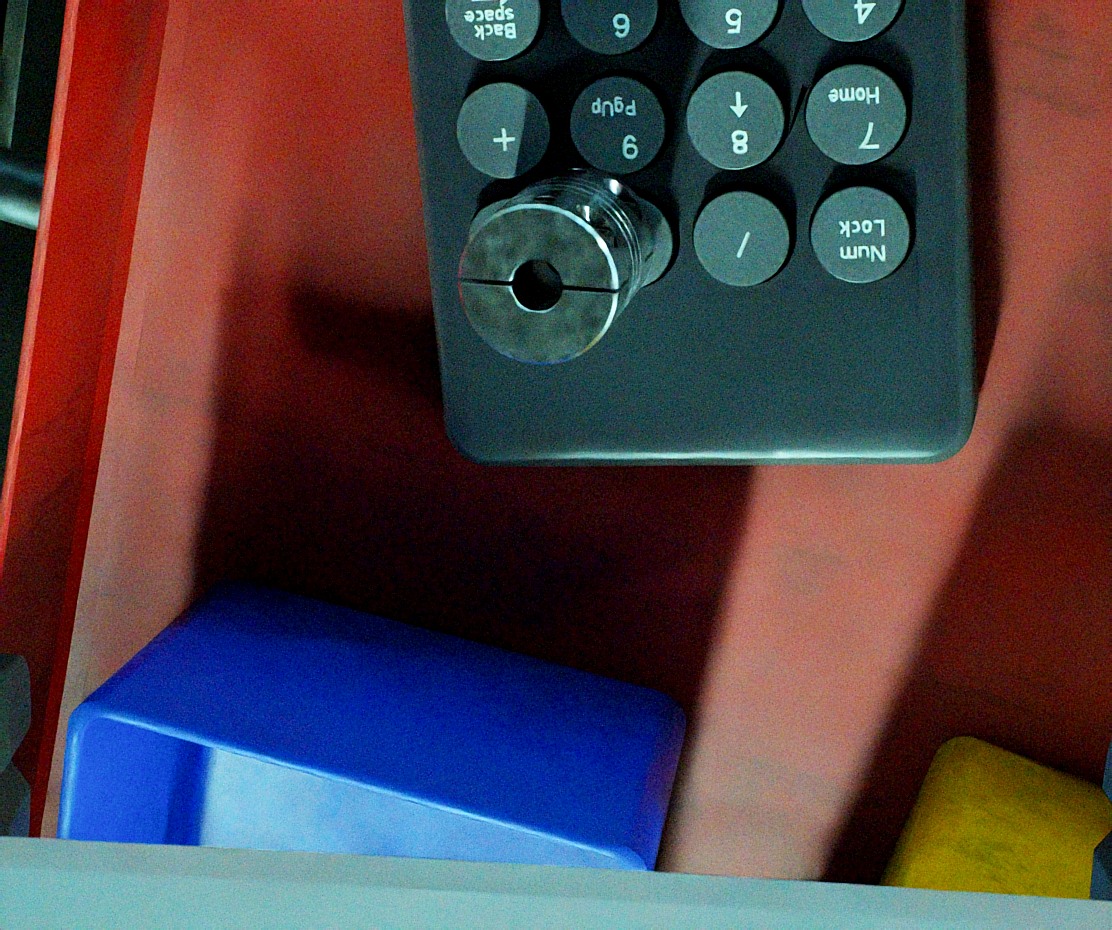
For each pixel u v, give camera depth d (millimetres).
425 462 410
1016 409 382
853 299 363
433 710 389
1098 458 382
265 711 378
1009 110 363
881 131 351
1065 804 388
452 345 382
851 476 393
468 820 431
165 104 395
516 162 366
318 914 95
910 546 395
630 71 363
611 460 382
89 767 381
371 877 99
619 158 361
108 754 388
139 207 402
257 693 383
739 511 400
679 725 406
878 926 97
